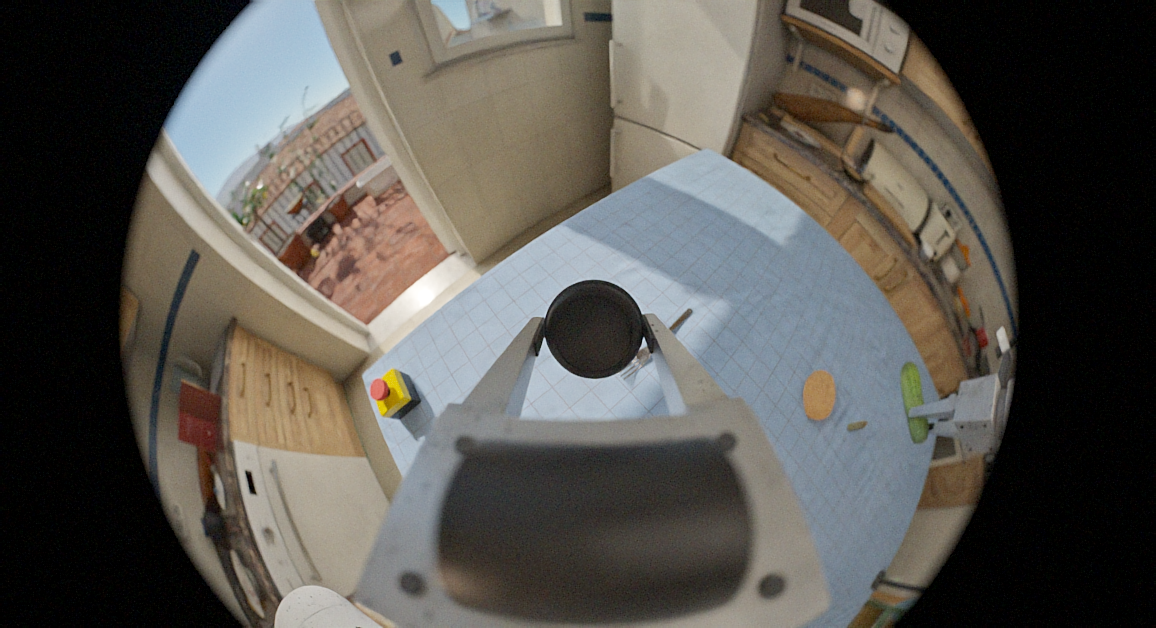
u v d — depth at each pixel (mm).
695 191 598
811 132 552
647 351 407
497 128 938
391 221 1881
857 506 189
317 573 200
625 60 689
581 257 516
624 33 569
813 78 420
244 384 388
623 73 755
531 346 144
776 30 271
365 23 222
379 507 728
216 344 365
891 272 404
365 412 1120
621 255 511
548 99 959
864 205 395
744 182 620
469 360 437
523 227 1549
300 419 649
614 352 152
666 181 622
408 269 1559
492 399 101
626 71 737
